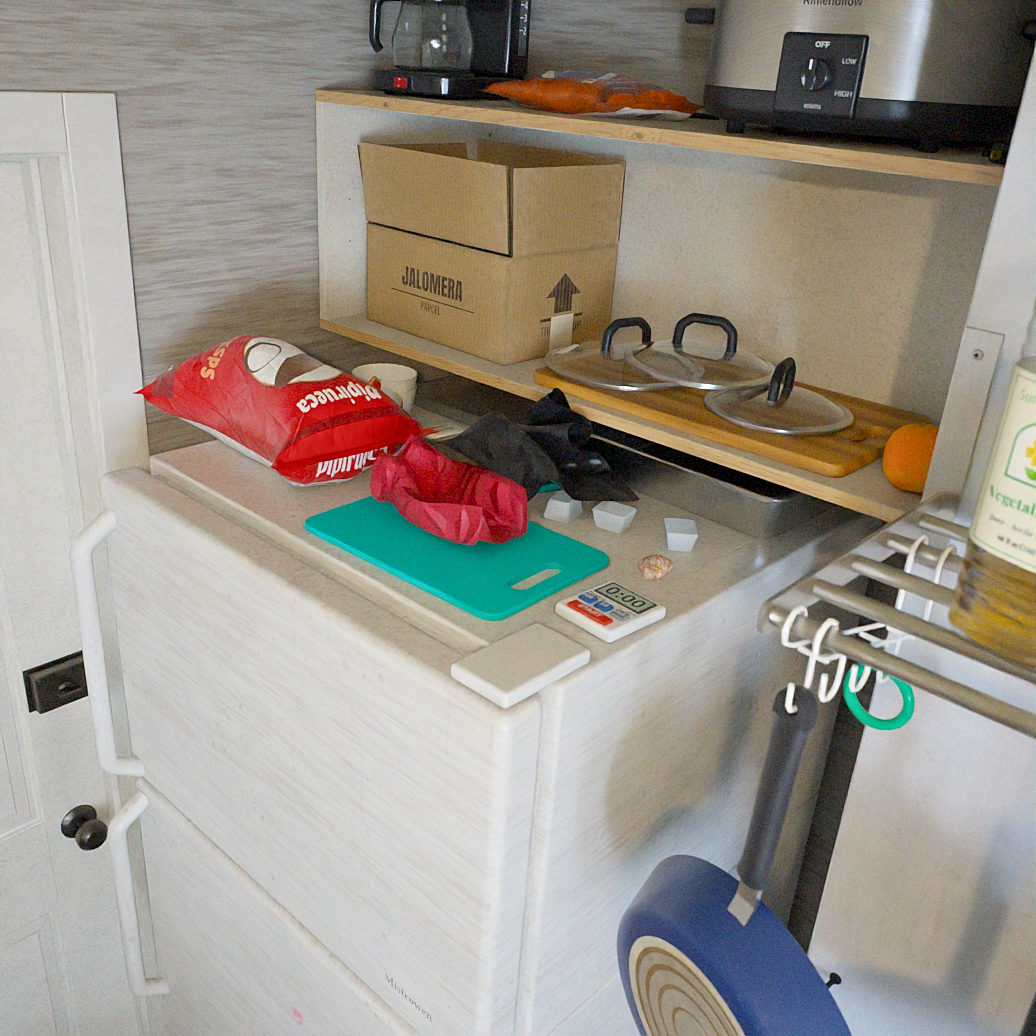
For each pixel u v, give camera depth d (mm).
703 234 1488
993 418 803
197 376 1339
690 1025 794
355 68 1575
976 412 807
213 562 1136
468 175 1408
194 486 1269
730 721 1204
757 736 1282
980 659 637
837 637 638
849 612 1374
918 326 1311
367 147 1542
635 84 1258
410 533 1147
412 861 1018
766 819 707
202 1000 1541
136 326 1440
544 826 975
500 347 1468
